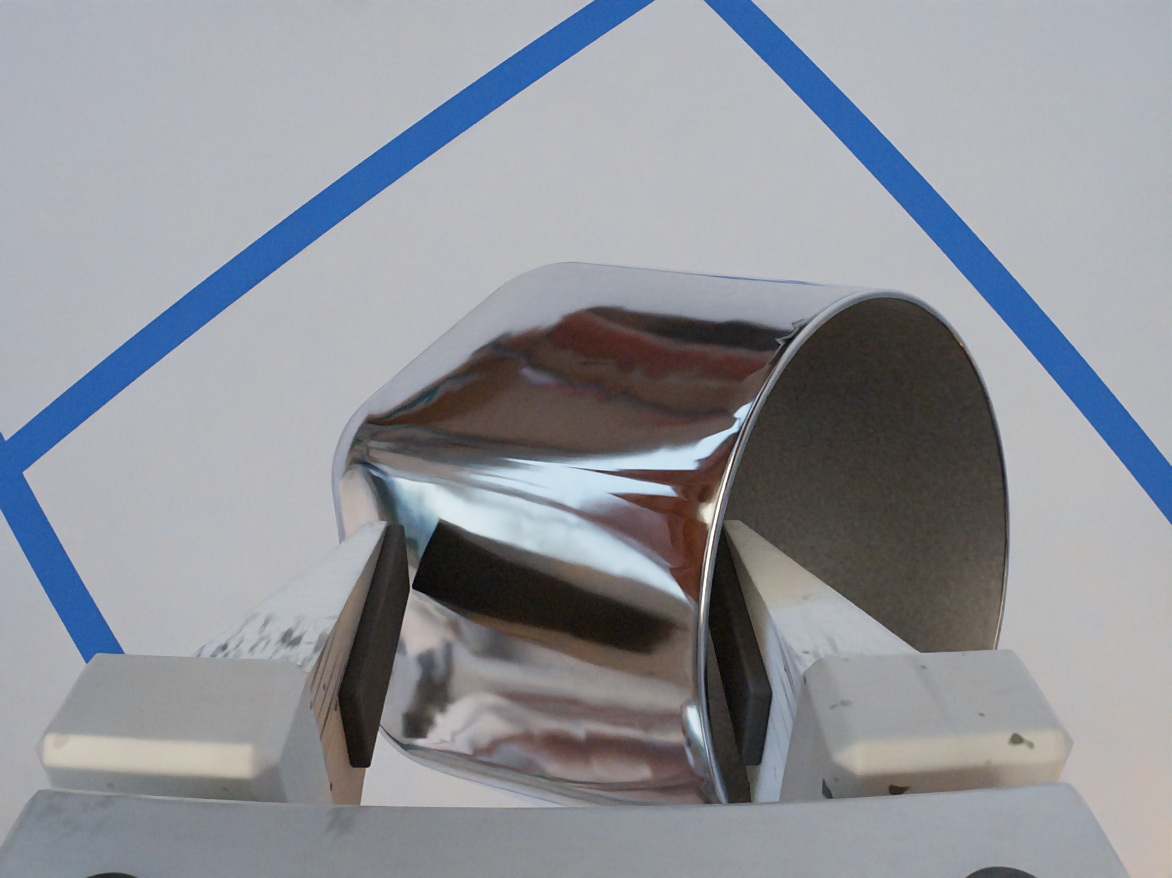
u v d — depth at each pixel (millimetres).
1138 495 463
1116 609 453
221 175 516
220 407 490
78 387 494
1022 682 64
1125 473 466
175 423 489
